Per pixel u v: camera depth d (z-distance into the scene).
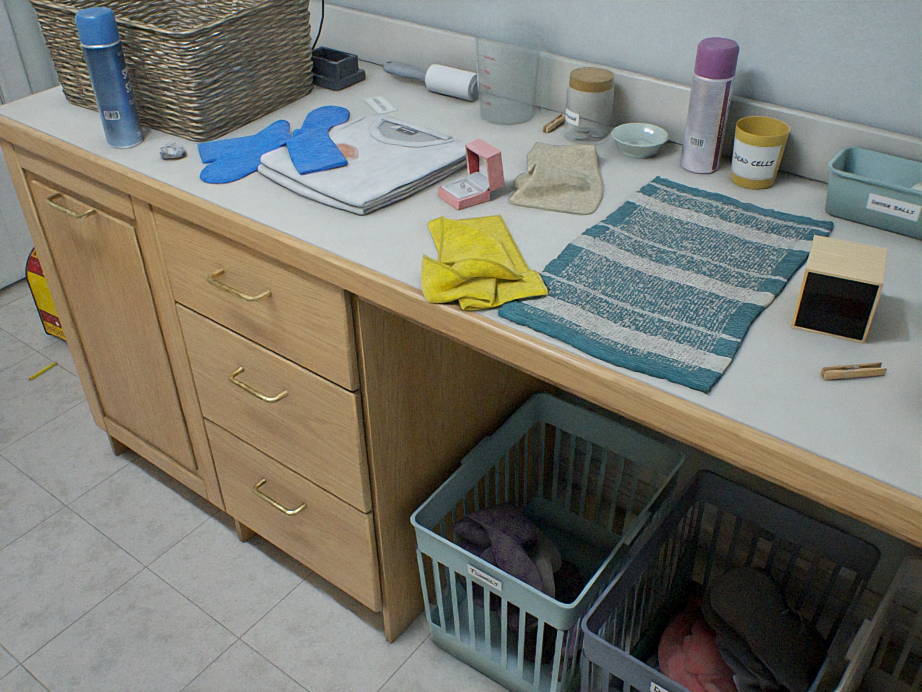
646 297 1.149
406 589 1.766
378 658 1.777
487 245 1.233
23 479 2.193
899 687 1.648
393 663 1.767
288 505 1.730
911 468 0.902
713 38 1.362
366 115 1.656
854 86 1.328
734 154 1.391
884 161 1.321
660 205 1.347
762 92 1.418
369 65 1.871
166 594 1.909
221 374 1.634
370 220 1.334
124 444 2.256
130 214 1.550
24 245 2.877
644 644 1.709
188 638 1.820
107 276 1.732
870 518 0.898
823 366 1.037
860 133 1.336
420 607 1.848
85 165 1.545
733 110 1.441
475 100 1.704
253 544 2.017
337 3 1.883
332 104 1.702
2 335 2.682
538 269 1.216
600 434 1.822
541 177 1.362
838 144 1.364
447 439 1.678
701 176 1.434
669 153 1.505
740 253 1.233
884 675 1.658
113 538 2.037
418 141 1.484
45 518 2.089
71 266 1.813
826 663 1.346
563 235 1.289
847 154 1.341
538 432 2.015
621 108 1.566
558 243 1.271
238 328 1.513
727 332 1.084
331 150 1.440
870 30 1.277
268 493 1.759
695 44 1.447
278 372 1.502
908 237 1.270
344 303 1.294
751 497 1.637
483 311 1.138
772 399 0.992
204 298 1.534
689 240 1.264
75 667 1.770
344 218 1.340
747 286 1.166
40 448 2.281
